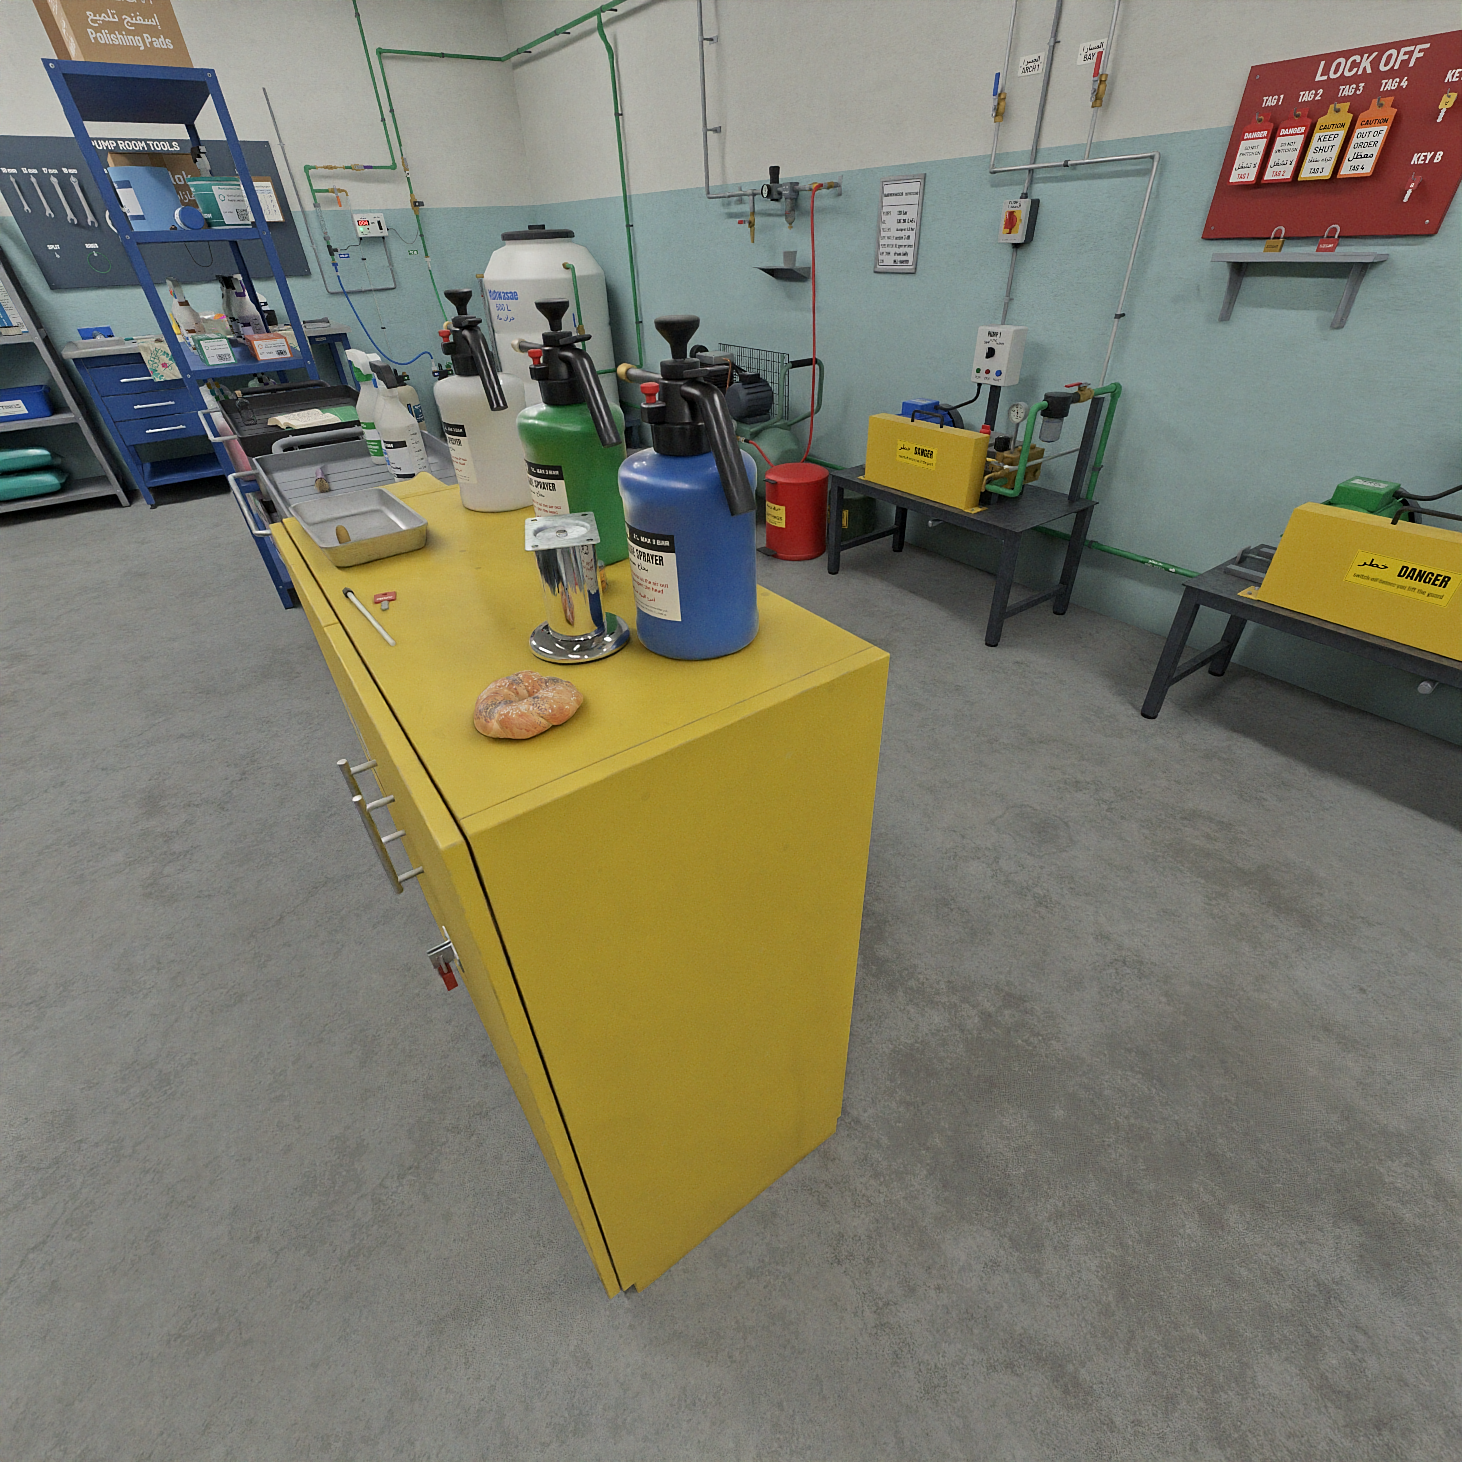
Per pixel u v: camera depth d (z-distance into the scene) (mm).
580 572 685
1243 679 2435
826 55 2983
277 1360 1049
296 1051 1445
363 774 2185
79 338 4413
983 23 2453
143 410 4259
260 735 2380
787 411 3698
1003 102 2452
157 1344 1070
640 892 655
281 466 1850
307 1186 1238
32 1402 1023
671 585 665
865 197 3070
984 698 2400
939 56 2611
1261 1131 1254
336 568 947
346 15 4441
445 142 4989
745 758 654
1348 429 2052
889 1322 1056
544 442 824
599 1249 944
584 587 695
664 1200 986
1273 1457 932
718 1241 1148
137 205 2723
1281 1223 1141
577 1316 1076
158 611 3225
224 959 1638
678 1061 835
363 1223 1189
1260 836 1832
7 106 3875
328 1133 1310
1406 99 1737
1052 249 2528
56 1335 1084
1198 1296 1069
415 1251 1153
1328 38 1819
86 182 4136
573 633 717
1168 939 1586
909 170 2862
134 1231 1193
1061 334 2606
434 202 5105
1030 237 2559
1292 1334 1031
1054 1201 1177
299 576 937
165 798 2126
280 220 4647
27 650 2954
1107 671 2510
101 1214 1216
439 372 5411
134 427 4270
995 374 2649
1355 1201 1163
